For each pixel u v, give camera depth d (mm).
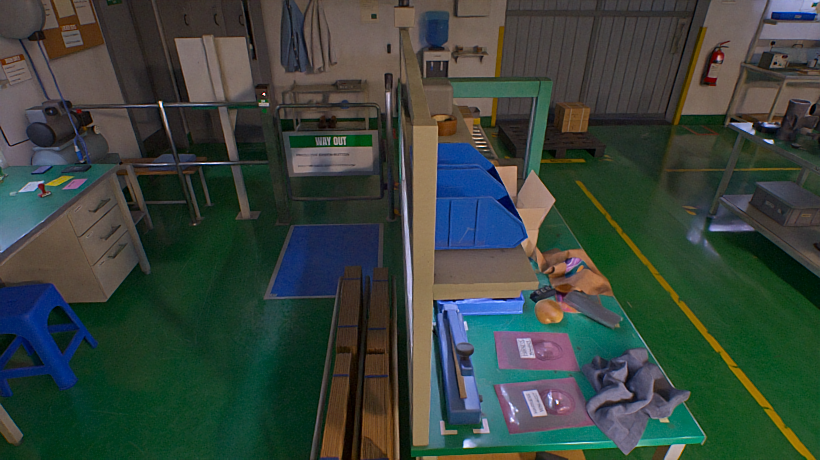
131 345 2511
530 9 5371
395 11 1701
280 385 2278
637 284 2987
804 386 2258
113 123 3803
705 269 3131
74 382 2272
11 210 2195
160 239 3474
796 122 3020
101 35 3637
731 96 5735
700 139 5433
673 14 5445
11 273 2546
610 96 5951
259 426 2076
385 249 3353
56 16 3137
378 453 1441
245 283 3000
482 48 5309
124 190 3926
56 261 2516
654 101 6019
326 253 3299
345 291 2149
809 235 3144
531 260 1825
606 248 3362
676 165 4733
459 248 957
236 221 3713
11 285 2589
